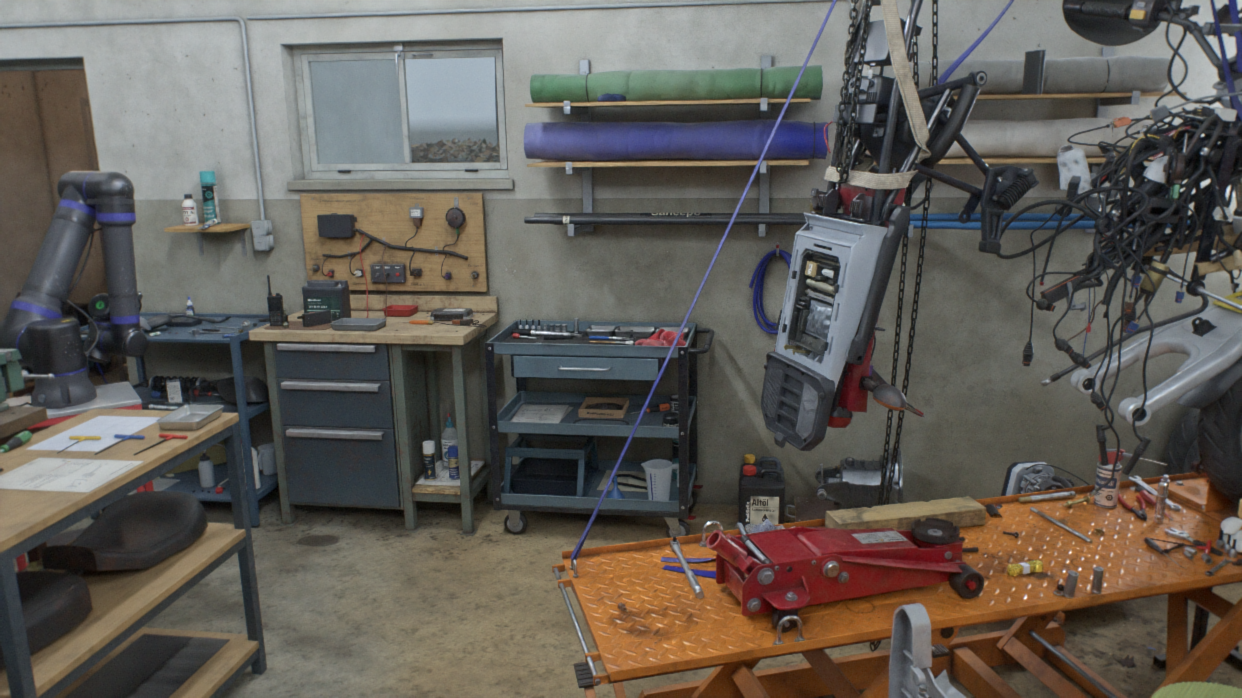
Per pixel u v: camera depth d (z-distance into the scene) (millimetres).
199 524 2822
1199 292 2346
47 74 6478
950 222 3520
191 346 4509
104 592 2515
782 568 2198
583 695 2880
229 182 4289
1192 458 3656
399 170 4297
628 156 3781
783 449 4195
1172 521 2740
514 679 2968
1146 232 2285
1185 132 2370
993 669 2984
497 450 3884
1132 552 2549
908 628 1967
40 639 2219
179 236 4387
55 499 2205
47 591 2282
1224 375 2515
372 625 3301
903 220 2164
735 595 2276
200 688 2736
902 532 2441
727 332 4111
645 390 4226
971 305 3932
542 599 3464
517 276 4192
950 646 2926
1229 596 3413
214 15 4122
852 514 2675
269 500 4419
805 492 4225
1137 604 3366
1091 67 3461
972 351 3975
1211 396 2521
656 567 2504
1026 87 3466
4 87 6250
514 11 3930
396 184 4149
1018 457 4049
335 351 3896
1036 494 2918
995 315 3927
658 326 4121
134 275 3530
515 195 4108
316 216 4221
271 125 4198
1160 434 3940
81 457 2485
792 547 2274
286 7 4067
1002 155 3616
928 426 4075
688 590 2379
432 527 4096
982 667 2828
